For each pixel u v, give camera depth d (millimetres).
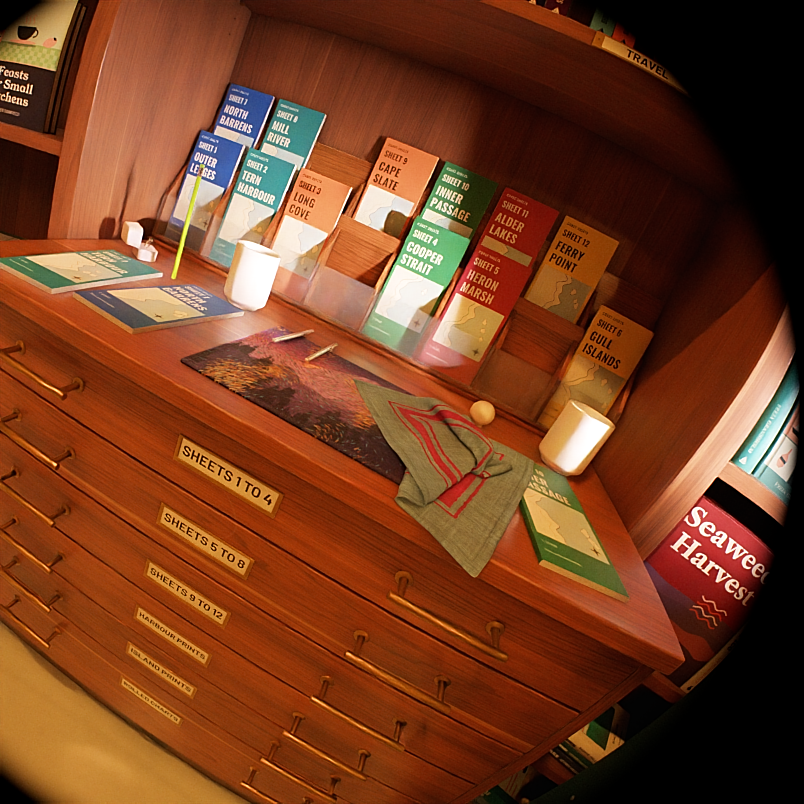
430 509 400
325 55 773
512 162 732
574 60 473
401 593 400
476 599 405
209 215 865
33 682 815
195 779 784
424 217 790
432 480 430
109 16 540
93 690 756
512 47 523
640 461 587
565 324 729
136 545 551
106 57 571
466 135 743
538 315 739
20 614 758
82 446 526
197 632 569
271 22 781
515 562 378
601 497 602
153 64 656
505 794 770
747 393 433
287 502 443
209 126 872
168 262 786
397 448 470
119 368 442
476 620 412
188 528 505
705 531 513
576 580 387
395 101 763
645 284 719
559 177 714
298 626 498
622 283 721
